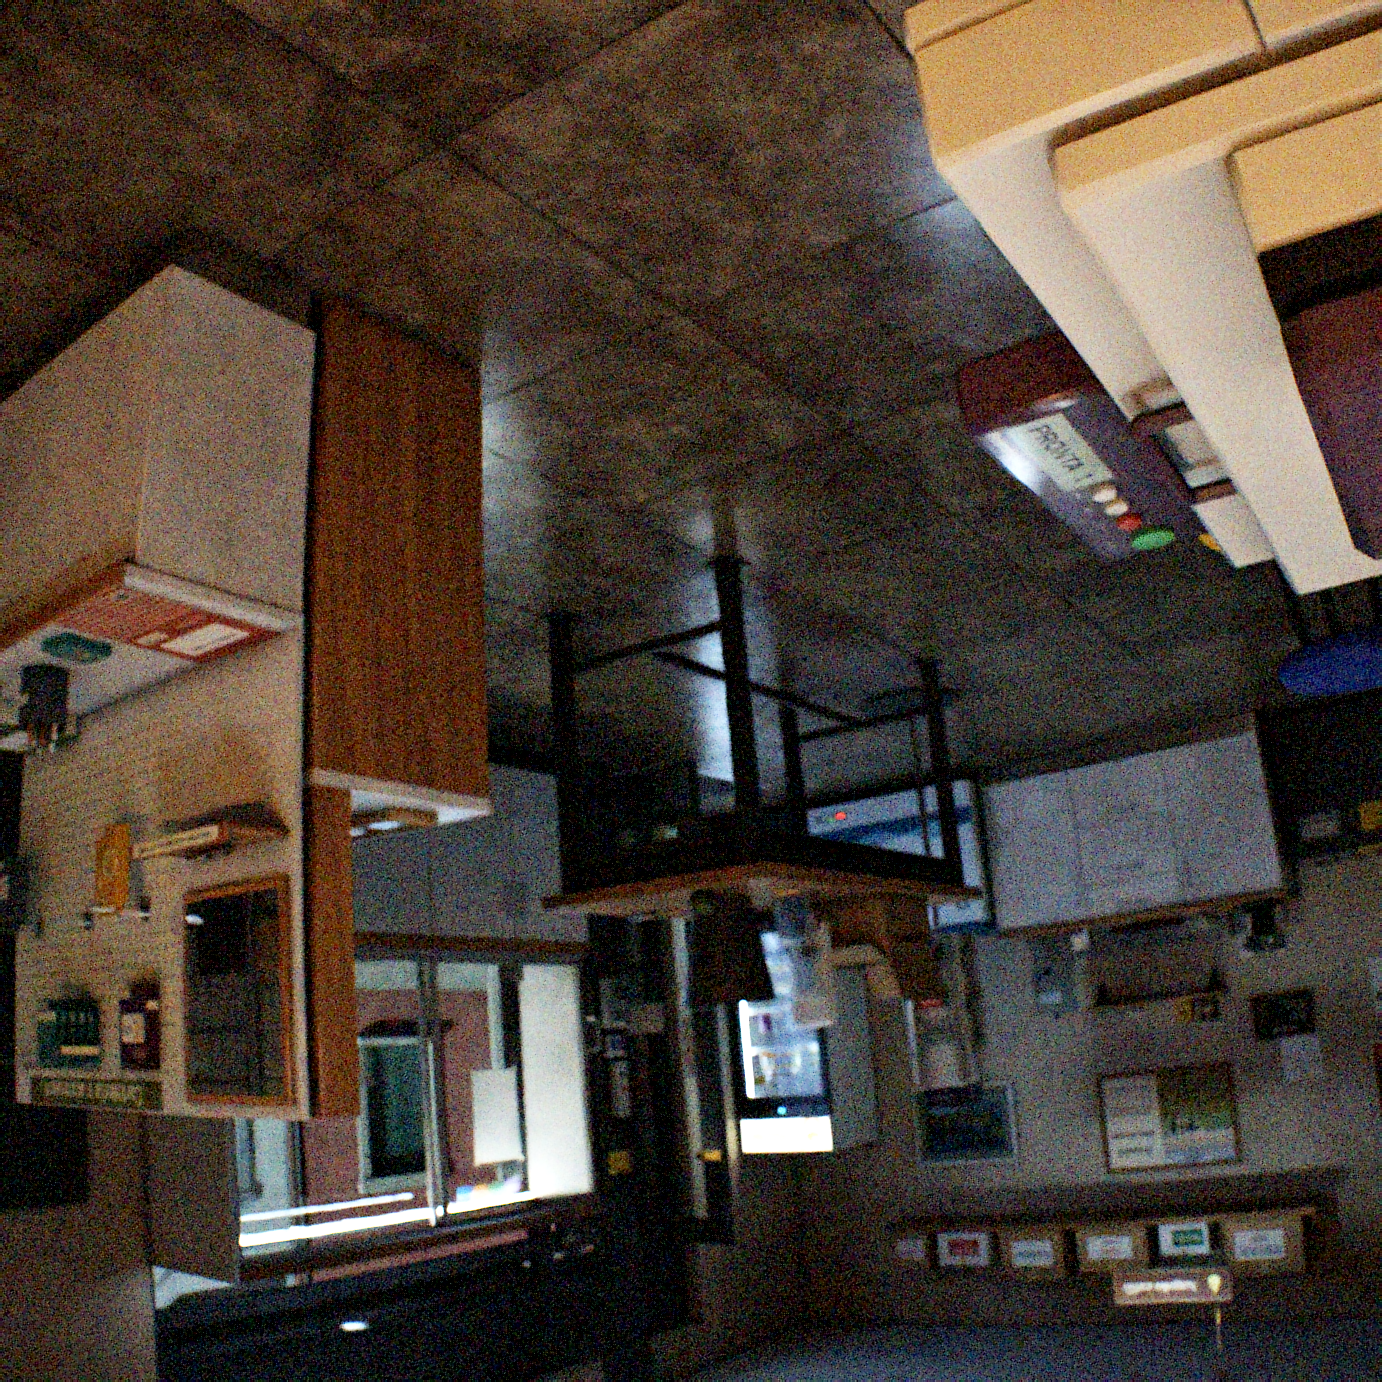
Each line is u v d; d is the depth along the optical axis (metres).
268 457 1.844
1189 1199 5.912
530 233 1.933
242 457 1.799
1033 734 5.854
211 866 1.839
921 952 3.850
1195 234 0.435
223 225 1.810
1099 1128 6.272
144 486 1.635
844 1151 7.083
